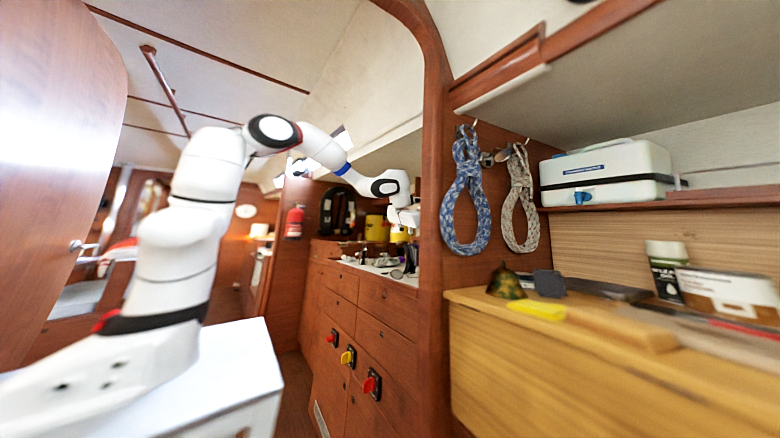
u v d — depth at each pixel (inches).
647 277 31.17
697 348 16.44
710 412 13.28
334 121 61.11
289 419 50.78
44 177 28.91
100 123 36.54
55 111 29.11
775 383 14.26
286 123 25.24
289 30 41.82
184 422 16.23
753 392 13.14
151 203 182.29
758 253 26.37
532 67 23.87
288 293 75.68
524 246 33.37
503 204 33.16
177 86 61.23
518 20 25.67
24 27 26.02
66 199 32.63
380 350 33.34
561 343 17.62
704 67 25.11
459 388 23.85
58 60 29.34
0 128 24.11
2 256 27.01
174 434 16.01
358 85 47.71
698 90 28.61
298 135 26.59
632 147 30.54
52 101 28.68
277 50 46.28
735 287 22.94
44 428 17.19
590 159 33.54
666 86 27.59
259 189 167.85
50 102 28.46
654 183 29.16
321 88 54.80
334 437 39.77
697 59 24.03
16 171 25.93
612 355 15.51
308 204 82.12
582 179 33.88
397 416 28.93
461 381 23.74
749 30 21.57
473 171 28.28
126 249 82.64
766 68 25.97
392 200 37.81
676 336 16.97
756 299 22.56
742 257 26.89
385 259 47.15
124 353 18.98
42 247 31.19
